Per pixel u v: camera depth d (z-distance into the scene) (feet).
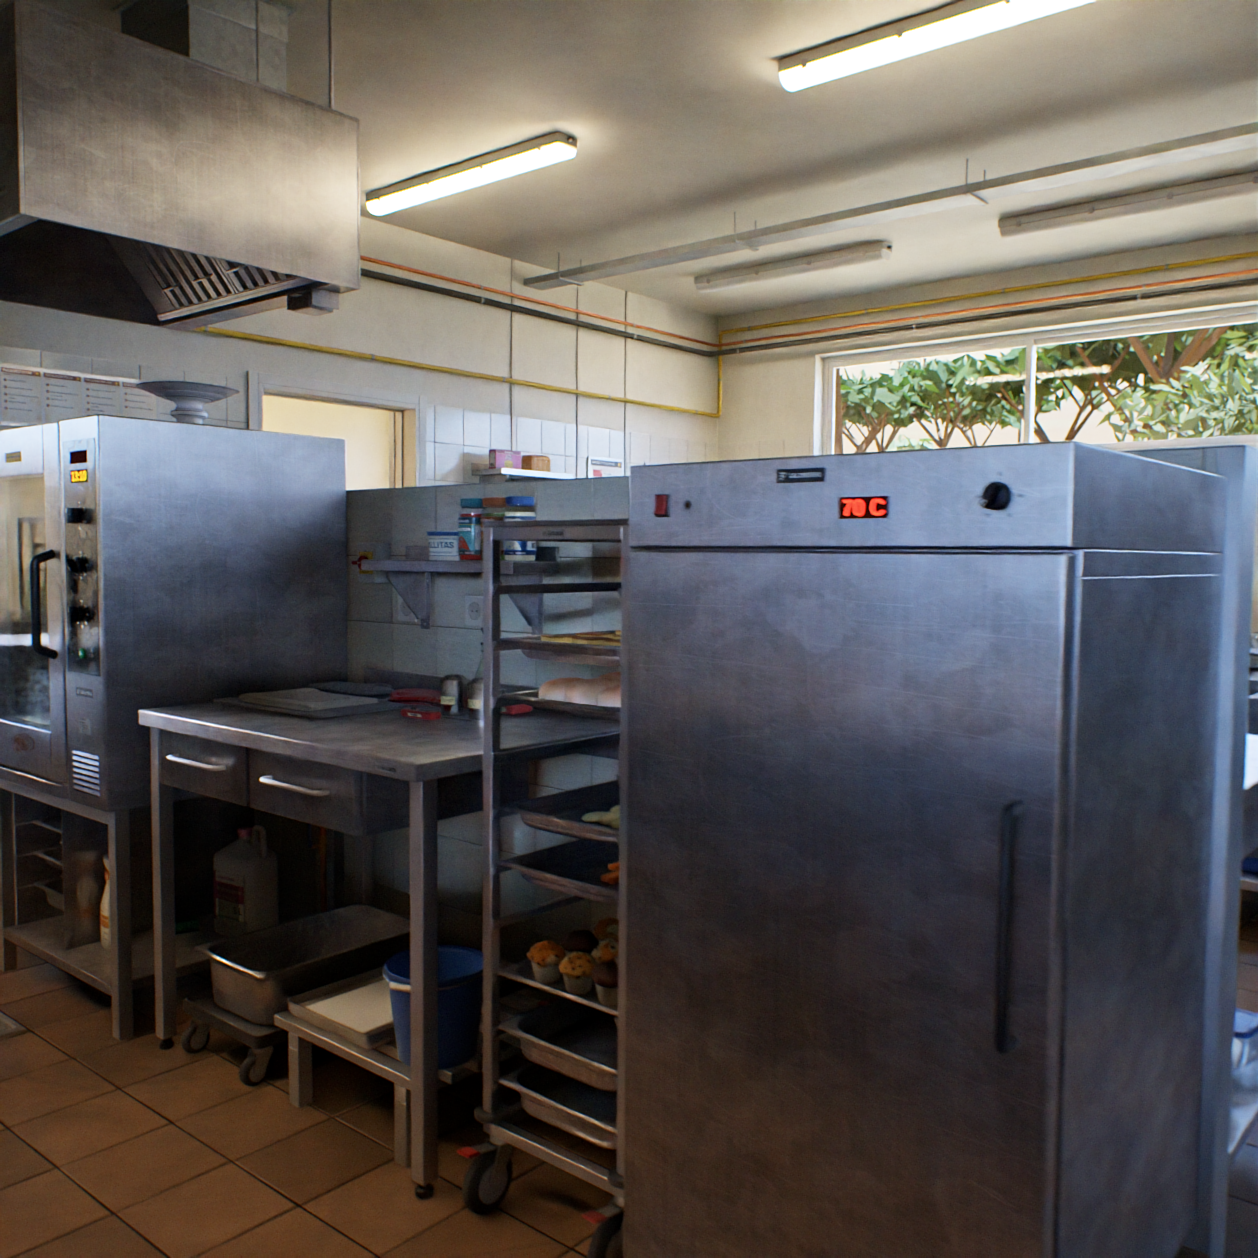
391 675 11.093
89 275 12.533
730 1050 5.652
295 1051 8.786
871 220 17.182
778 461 5.334
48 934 11.372
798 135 14.983
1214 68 12.835
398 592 10.583
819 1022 5.310
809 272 21.052
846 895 5.187
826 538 5.187
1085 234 19.416
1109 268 20.745
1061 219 17.937
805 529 5.256
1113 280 20.710
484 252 20.827
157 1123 8.554
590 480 9.422
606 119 14.493
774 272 21.395
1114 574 4.906
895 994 5.048
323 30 12.097
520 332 21.611
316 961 9.485
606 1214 6.624
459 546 9.895
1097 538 4.717
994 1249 4.800
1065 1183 4.803
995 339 22.500
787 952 5.408
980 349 22.727
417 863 7.433
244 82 10.168
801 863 5.335
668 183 16.956
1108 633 4.883
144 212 9.535
